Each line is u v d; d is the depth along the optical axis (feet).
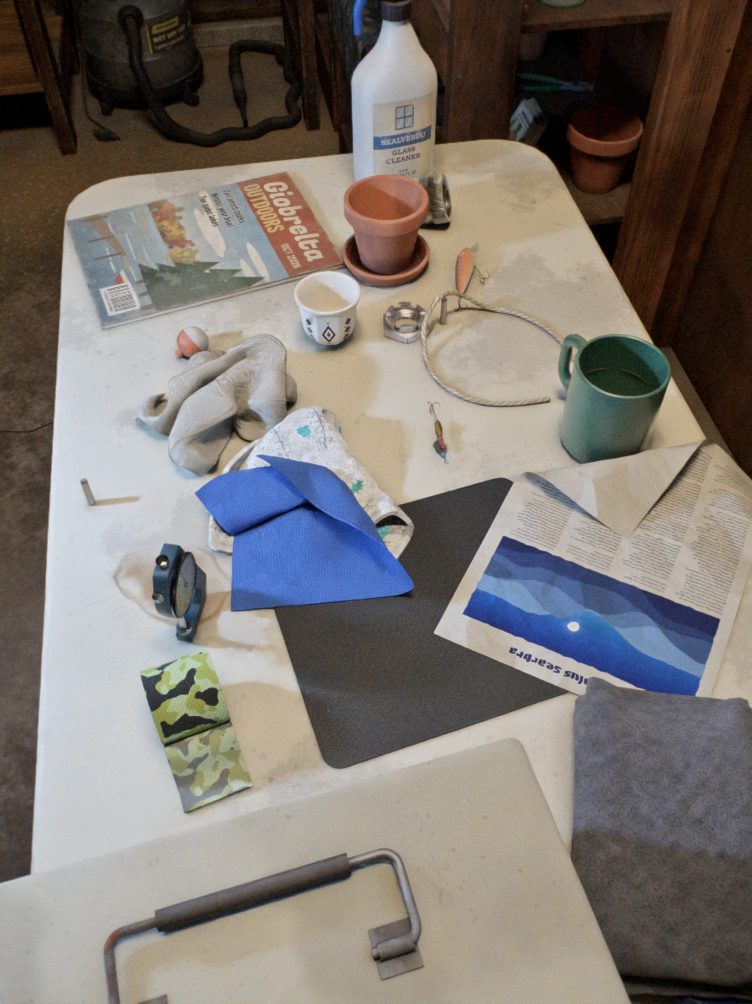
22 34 7.528
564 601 2.449
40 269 7.274
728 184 5.208
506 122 4.228
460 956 1.500
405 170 3.576
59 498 2.686
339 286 3.056
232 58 9.227
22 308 6.976
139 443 2.822
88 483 2.602
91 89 9.076
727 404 5.578
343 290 3.057
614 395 2.508
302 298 3.014
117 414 2.900
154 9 8.083
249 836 1.623
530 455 2.787
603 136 5.054
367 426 2.864
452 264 3.378
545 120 4.840
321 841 1.618
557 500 2.674
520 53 5.977
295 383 2.868
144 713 2.257
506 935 1.520
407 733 2.216
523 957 1.499
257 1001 1.460
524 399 2.937
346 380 2.994
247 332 3.144
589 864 1.913
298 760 2.180
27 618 5.252
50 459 6.013
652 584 2.487
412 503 2.663
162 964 1.494
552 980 1.478
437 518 2.628
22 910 1.547
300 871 1.551
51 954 1.504
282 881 1.540
